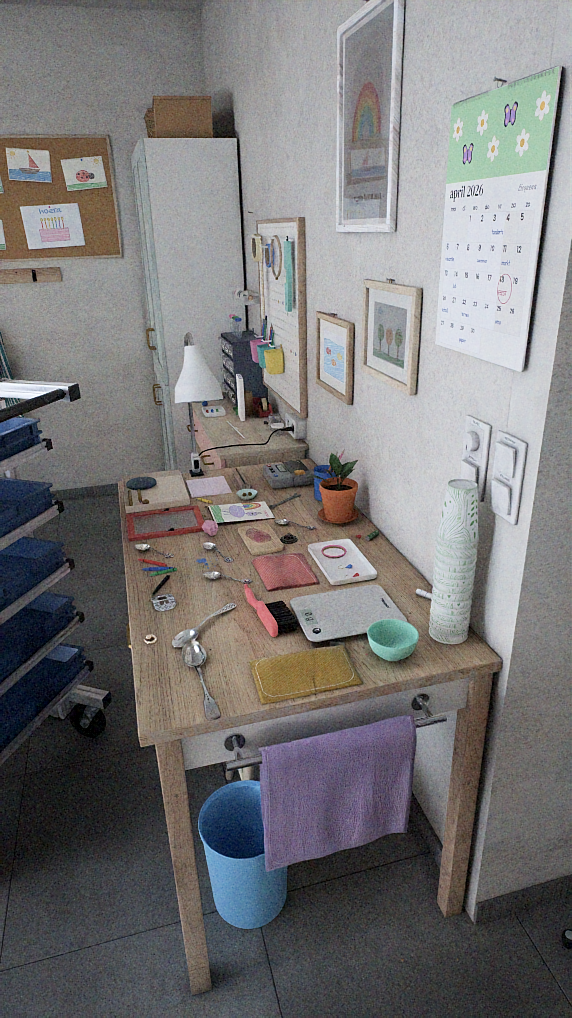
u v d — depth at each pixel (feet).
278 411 8.988
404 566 5.179
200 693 3.831
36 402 5.064
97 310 11.945
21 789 6.329
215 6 9.460
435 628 4.231
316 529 5.858
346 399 6.024
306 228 6.718
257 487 6.847
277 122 7.220
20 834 5.854
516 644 3.928
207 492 6.723
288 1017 4.437
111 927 5.046
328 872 5.423
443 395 4.348
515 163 3.228
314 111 6.030
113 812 6.047
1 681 5.434
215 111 10.466
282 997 4.553
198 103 8.898
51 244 11.281
